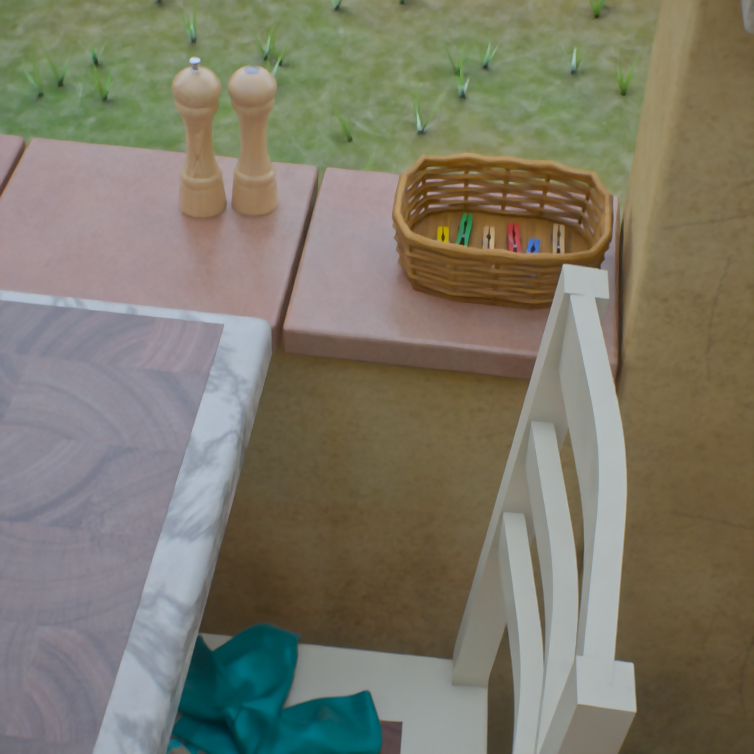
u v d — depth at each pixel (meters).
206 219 1.529
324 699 1.444
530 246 1.486
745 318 1.347
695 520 1.526
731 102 1.204
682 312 1.351
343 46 3.236
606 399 1.046
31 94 3.054
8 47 3.185
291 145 2.952
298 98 3.078
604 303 1.133
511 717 1.812
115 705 1.070
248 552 1.668
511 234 1.499
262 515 1.625
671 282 1.330
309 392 1.494
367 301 1.442
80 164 1.592
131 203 1.544
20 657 1.097
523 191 1.523
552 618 1.071
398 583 1.672
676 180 1.259
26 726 1.054
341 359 1.427
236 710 1.395
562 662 1.043
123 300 1.430
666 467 1.482
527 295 1.428
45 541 1.179
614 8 3.399
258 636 1.490
